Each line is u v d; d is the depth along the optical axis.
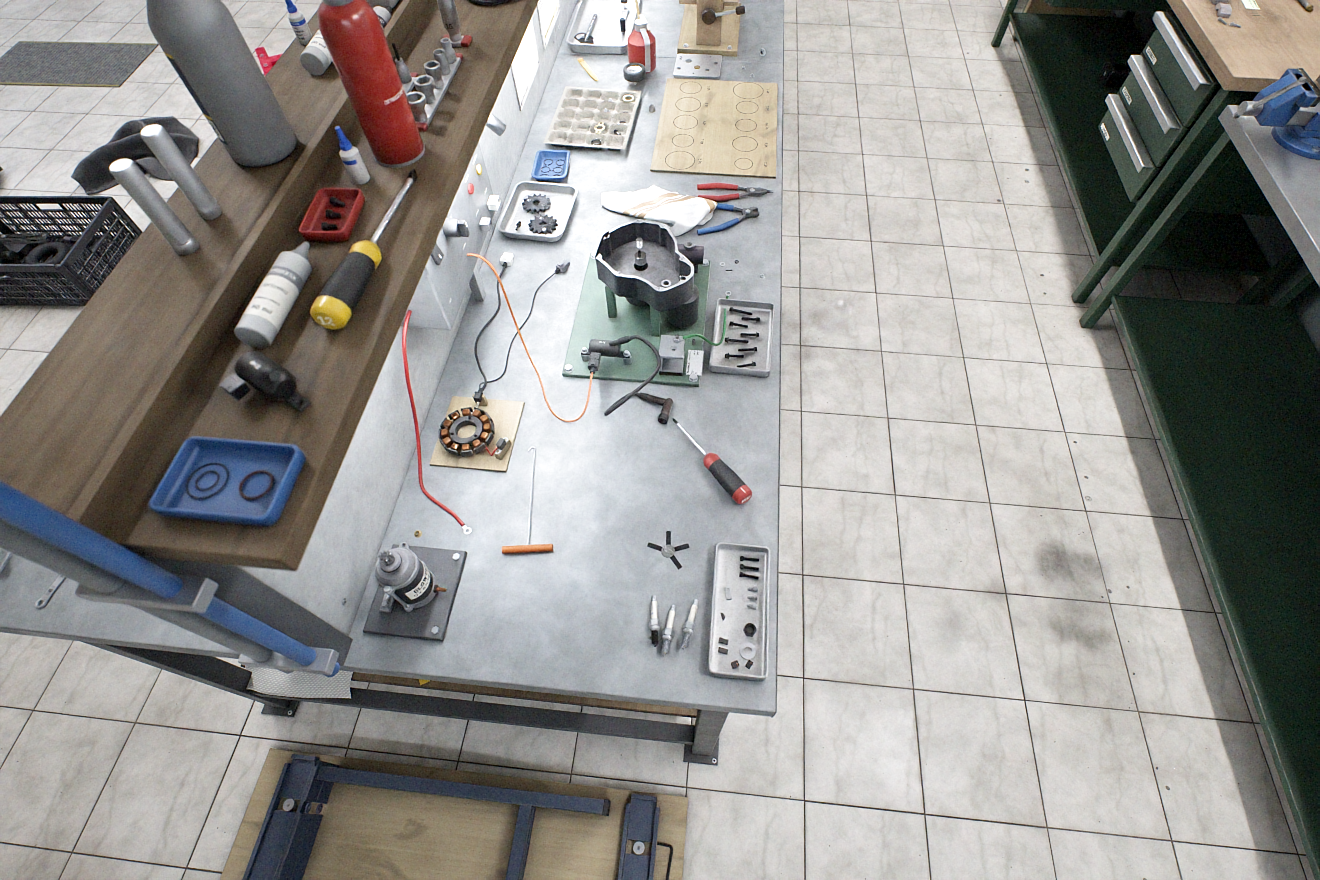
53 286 2.462
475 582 1.012
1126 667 1.801
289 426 0.619
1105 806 1.621
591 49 1.823
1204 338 2.196
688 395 1.200
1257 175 1.654
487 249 1.412
